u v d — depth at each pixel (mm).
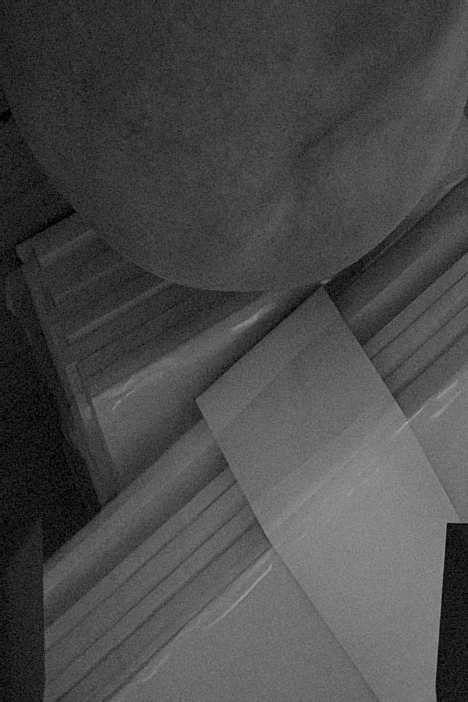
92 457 311
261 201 231
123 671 267
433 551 287
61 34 219
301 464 267
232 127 219
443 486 280
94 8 215
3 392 321
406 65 227
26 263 303
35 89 227
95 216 238
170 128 218
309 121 224
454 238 281
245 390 280
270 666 282
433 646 302
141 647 268
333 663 291
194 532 273
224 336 286
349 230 242
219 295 288
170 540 275
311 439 269
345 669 294
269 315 289
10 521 97
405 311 277
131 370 281
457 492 283
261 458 271
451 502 284
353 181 237
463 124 299
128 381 281
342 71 219
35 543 97
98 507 350
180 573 272
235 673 279
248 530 272
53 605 279
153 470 283
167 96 216
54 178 241
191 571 271
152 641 267
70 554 279
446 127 245
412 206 253
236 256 236
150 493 278
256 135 221
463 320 273
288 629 280
